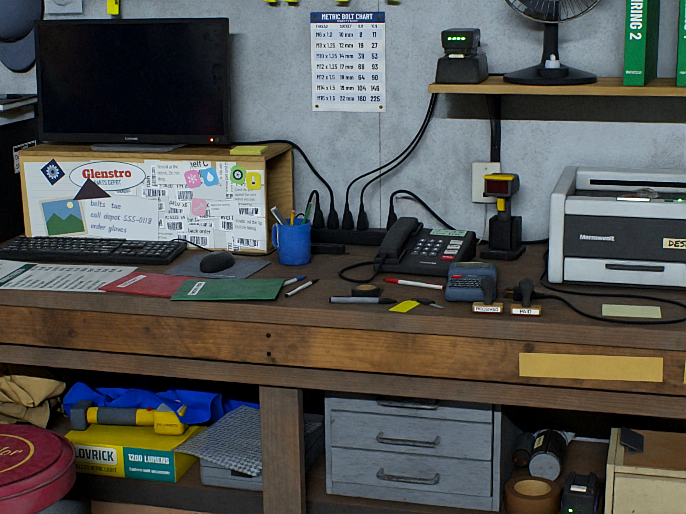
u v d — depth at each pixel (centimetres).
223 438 276.5
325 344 233.8
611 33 267.0
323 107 290.0
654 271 238.6
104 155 283.8
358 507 259.2
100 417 282.6
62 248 276.8
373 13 280.8
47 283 254.3
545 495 251.6
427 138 284.9
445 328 225.6
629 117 270.5
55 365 257.3
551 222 242.3
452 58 256.9
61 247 277.4
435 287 244.5
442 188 286.9
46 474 224.8
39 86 290.5
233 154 276.6
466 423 249.9
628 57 245.7
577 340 219.0
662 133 269.3
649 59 251.0
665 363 215.9
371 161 290.2
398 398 252.8
